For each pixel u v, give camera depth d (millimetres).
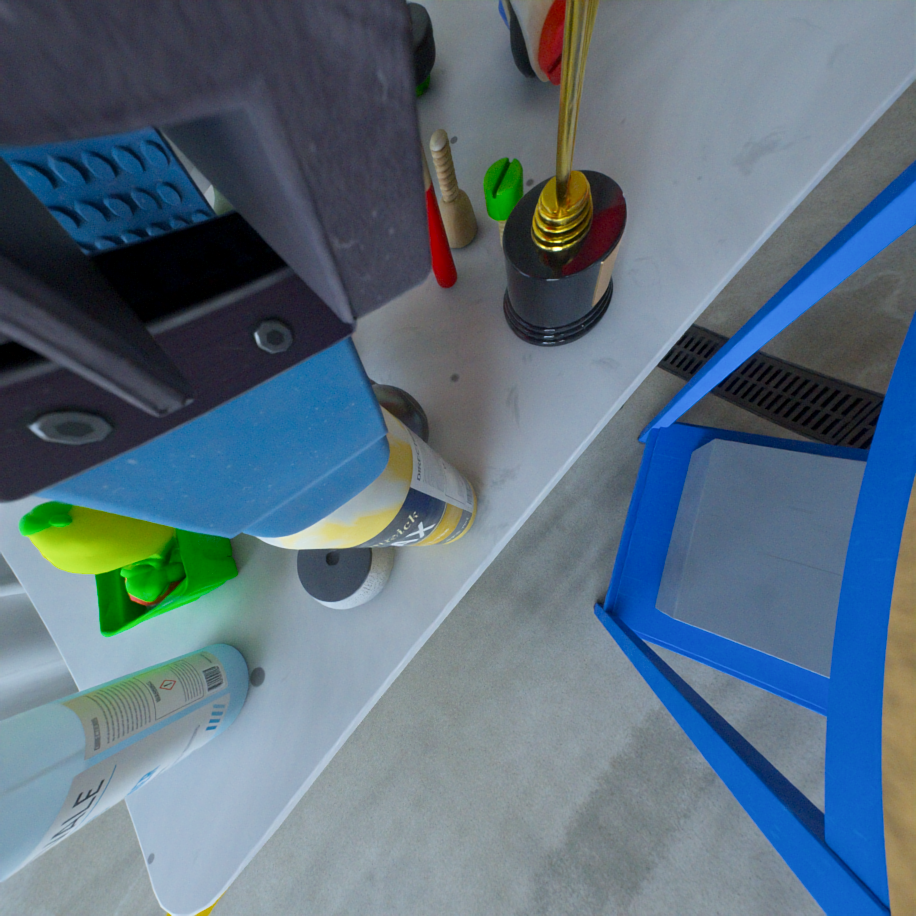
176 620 299
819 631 567
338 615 262
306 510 75
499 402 263
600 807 794
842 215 922
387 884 876
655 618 707
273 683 264
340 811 935
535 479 244
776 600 586
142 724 206
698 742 313
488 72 330
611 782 797
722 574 610
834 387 846
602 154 283
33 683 909
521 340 269
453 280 287
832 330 871
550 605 899
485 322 281
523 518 246
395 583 255
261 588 284
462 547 247
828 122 244
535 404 255
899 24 246
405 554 258
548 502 955
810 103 249
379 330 308
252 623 279
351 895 893
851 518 586
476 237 301
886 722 186
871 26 250
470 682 912
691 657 692
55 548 202
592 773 808
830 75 250
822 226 927
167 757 219
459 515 199
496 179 240
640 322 247
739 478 633
